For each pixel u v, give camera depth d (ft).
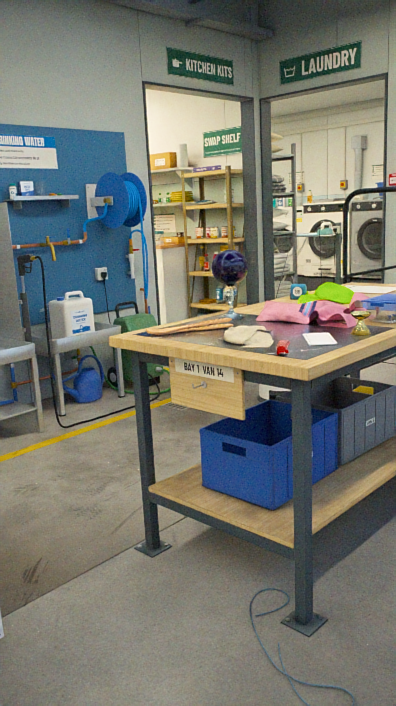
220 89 16.771
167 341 6.411
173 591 6.567
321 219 27.934
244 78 17.415
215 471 6.843
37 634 5.997
